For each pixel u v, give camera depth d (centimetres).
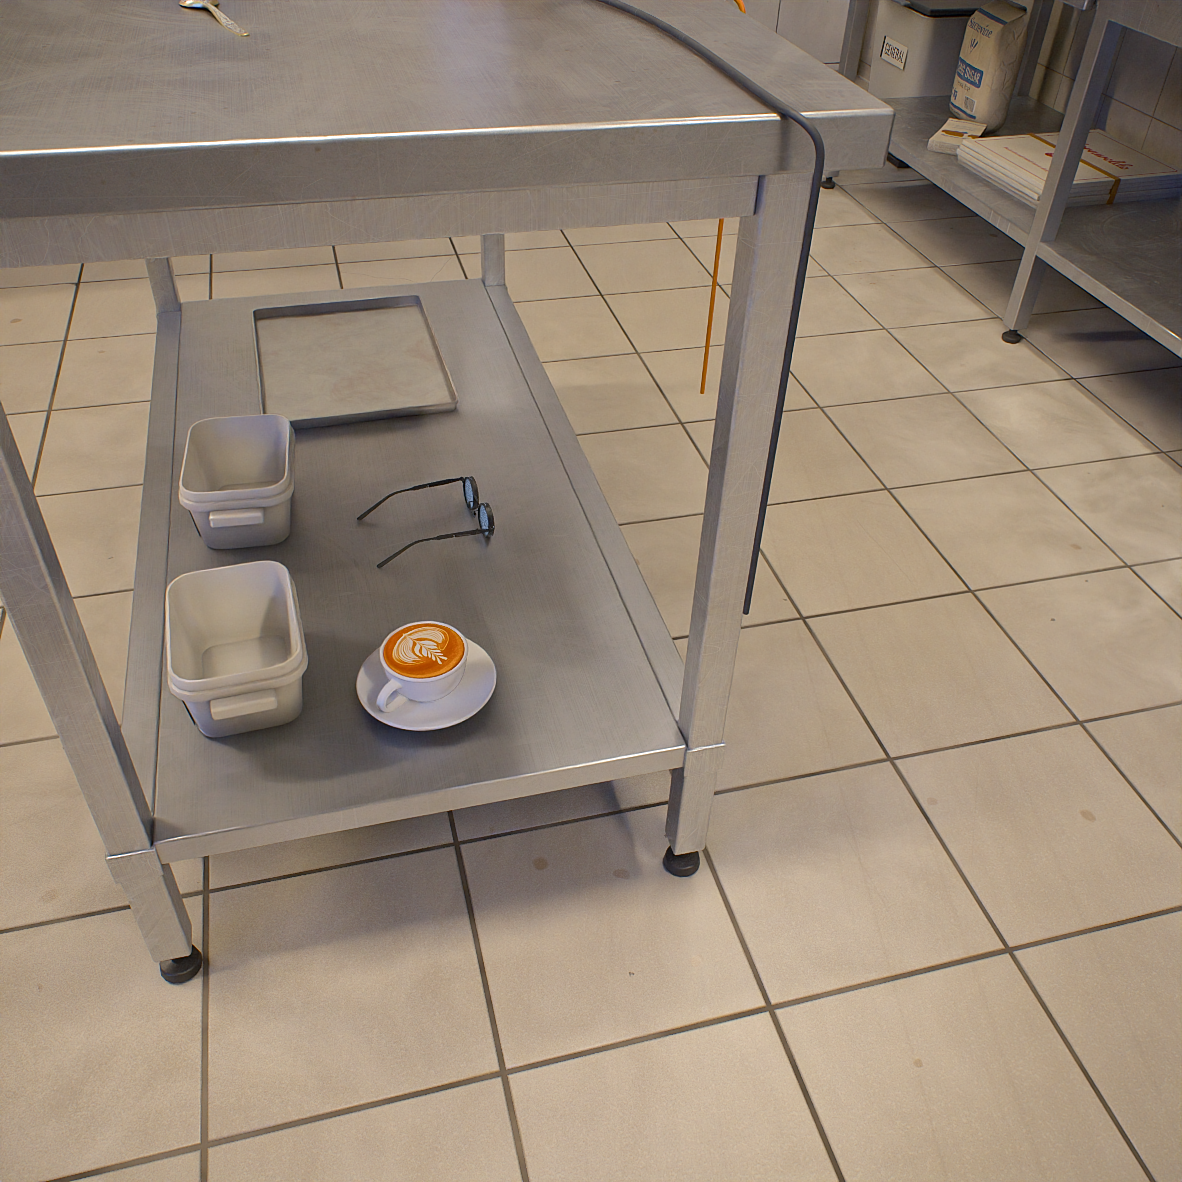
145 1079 110.6
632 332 243.3
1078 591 176.8
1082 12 297.2
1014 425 217.1
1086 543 187.1
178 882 128.7
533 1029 116.0
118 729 97.6
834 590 174.9
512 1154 106.0
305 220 71.4
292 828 107.9
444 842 134.4
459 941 123.8
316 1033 114.9
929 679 159.7
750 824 138.1
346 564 137.9
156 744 113.8
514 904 127.8
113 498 187.9
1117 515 193.9
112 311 242.8
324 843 133.7
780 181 77.4
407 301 195.1
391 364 178.2
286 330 186.3
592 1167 105.4
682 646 163.5
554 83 74.6
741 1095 111.2
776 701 155.1
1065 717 154.6
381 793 109.7
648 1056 114.1
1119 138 290.6
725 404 90.9
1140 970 123.8
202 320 188.7
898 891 131.0
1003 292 266.4
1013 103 308.8
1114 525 191.4
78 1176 103.4
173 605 118.0
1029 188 244.4
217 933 123.6
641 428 211.9
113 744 95.0
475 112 68.9
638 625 130.7
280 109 68.1
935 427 215.4
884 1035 116.8
